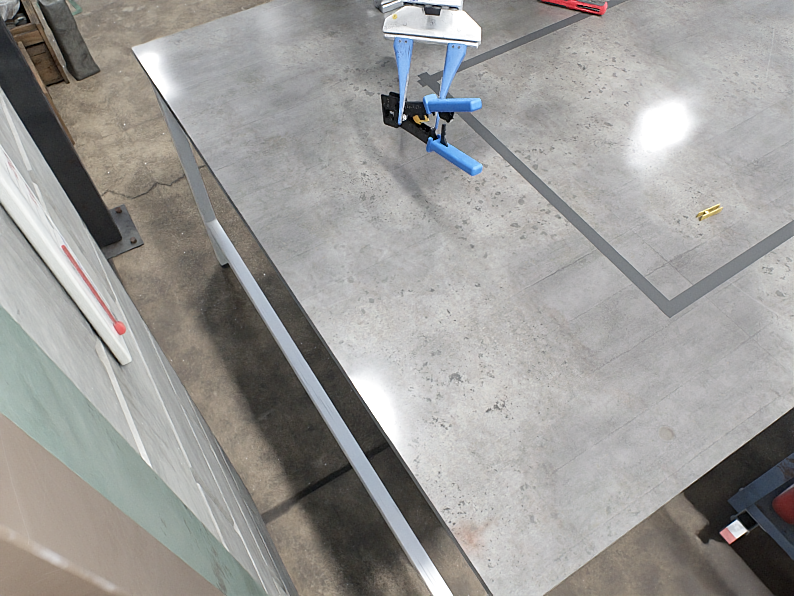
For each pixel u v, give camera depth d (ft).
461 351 3.037
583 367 2.987
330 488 5.114
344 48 4.417
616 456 2.740
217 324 6.005
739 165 3.753
